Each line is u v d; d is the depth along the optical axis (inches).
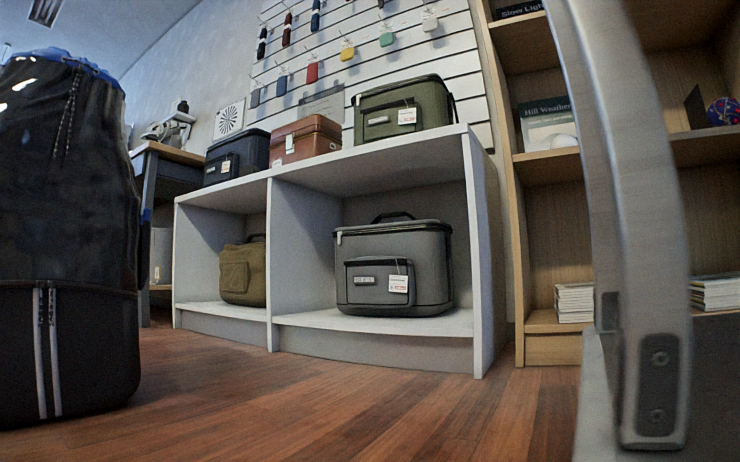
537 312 34.64
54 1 79.48
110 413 15.98
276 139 47.53
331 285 48.88
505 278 40.17
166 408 18.37
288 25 62.04
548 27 31.47
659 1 24.27
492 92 43.76
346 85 55.65
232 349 37.77
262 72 68.49
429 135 30.47
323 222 48.85
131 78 122.71
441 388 24.21
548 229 37.81
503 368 27.77
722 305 19.35
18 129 13.14
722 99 21.88
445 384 25.09
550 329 26.61
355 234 39.05
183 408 18.81
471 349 27.56
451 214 44.85
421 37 49.43
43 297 13.93
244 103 71.15
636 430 3.93
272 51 67.91
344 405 21.49
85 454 11.08
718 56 27.32
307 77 56.71
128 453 12.15
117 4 89.10
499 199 41.19
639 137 4.56
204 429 16.24
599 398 6.30
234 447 14.62
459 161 36.81
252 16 76.88
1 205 12.34
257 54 65.52
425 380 26.52
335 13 59.89
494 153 42.80
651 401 3.88
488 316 28.88
